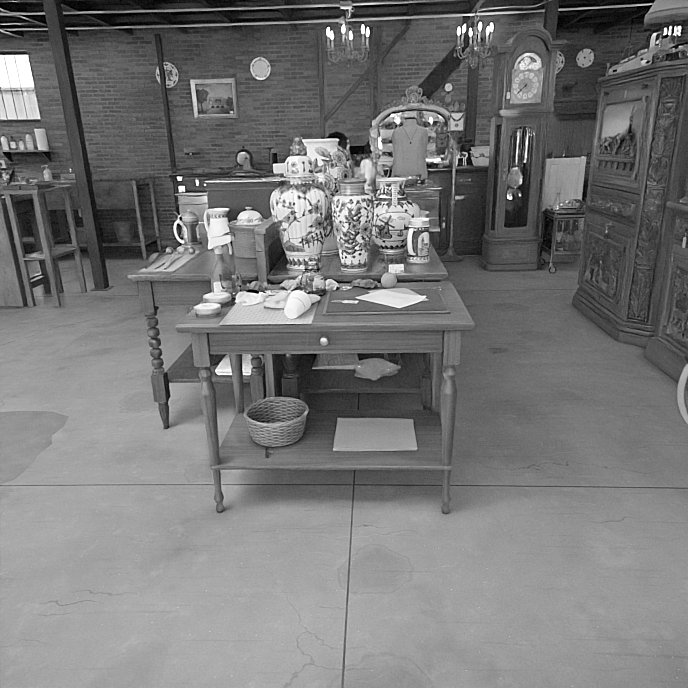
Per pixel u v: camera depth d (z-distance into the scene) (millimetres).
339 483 2348
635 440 2619
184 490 2334
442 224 6691
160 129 7082
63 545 2041
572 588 1784
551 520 2094
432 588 1794
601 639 1607
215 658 1578
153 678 1528
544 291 5119
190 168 6689
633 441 2611
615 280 3885
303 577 1853
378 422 2368
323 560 1924
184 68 6853
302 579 1844
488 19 6544
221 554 1967
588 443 2602
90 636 1664
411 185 4676
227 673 1533
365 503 2215
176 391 3267
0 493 2360
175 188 6709
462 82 6759
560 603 1729
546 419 2829
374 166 4643
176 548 2003
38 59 6908
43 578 1891
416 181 4875
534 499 2214
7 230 4846
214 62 6818
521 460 2479
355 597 1767
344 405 3034
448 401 1980
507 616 1686
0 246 4881
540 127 5522
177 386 3334
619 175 3835
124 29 6536
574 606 1717
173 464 2525
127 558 1965
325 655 1575
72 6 5434
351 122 6949
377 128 6777
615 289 3907
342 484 2339
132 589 1829
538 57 5323
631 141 3666
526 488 2284
